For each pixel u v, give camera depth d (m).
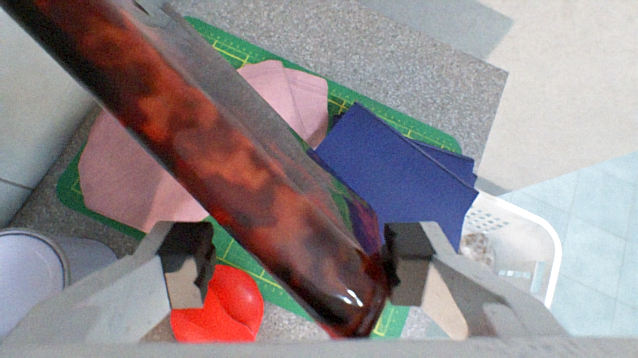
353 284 0.083
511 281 1.205
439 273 0.085
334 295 0.080
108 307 0.073
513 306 0.070
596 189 1.453
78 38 0.077
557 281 1.330
